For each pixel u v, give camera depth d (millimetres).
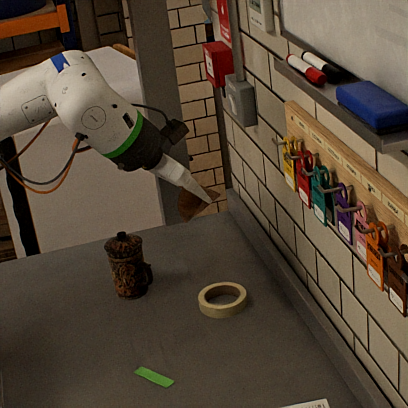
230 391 1535
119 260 1816
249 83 1810
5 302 1921
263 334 1684
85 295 1906
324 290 1620
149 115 2026
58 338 1762
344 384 1508
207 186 4008
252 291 1833
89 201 2630
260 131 1823
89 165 2586
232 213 2157
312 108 1450
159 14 1929
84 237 2668
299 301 1705
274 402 1490
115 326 1778
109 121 1427
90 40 3626
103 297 1889
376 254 1158
